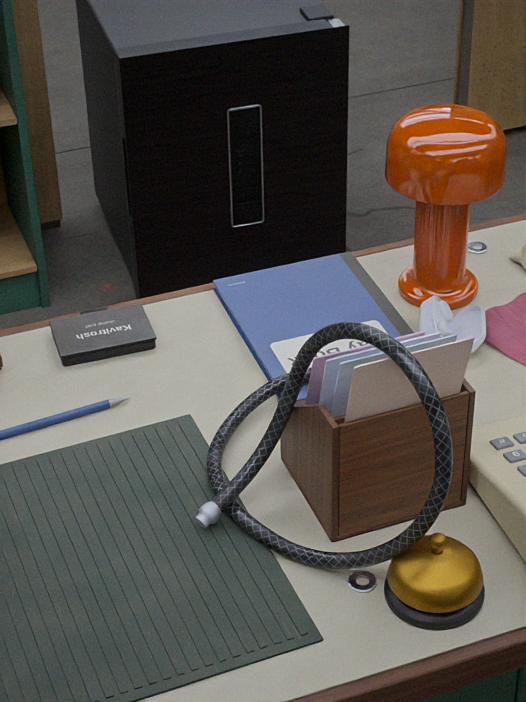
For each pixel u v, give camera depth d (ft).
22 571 3.940
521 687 3.950
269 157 9.840
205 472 4.268
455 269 4.929
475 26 11.552
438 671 3.639
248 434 4.427
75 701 3.553
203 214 9.943
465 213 4.818
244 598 3.838
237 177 9.853
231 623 3.761
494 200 11.436
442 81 13.277
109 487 4.217
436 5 14.791
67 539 4.042
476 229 5.409
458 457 4.011
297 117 9.725
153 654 3.676
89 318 4.878
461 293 4.977
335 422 3.789
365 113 12.762
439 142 4.572
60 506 4.152
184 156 9.634
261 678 3.619
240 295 4.993
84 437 4.432
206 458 4.322
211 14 9.749
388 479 3.957
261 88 9.514
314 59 9.508
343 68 9.614
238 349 4.800
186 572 3.924
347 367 3.746
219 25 9.589
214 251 10.148
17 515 4.129
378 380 3.700
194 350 4.800
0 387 4.654
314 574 3.920
